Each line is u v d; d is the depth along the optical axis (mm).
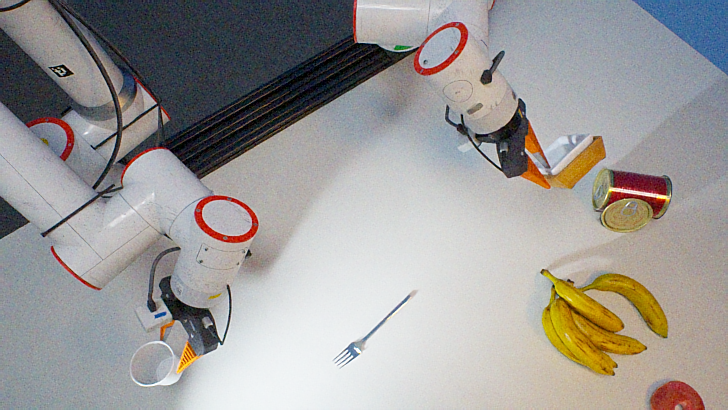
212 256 560
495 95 600
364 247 964
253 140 1042
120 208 570
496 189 1003
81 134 810
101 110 785
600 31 1156
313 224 987
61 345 910
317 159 1047
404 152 1046
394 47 1098
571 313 868
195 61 2269
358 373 870
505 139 671
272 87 1090
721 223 955
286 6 2383
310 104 1068
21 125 535
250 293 936
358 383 863
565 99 1084
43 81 2257
